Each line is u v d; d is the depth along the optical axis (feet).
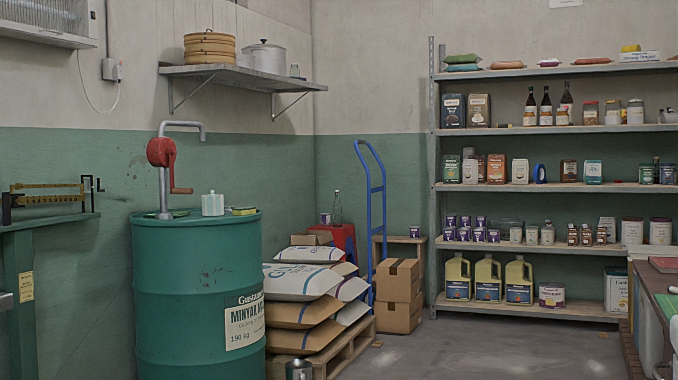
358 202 15.452
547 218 13.940
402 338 12.428
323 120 15.619
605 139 13.414
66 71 8.004
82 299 8.297
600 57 12.326
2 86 7.107
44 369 7.706
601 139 13.441
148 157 8.270
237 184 12.126
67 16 7.690
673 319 3.652
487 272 13.549
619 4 13.136
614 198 13.436
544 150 13.859
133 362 9.277
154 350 8.400
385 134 15.090
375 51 15.030
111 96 8.791
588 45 13.398
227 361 8.410
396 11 14.784
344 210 15.595
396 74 14.893
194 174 10.739
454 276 13.793
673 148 12.978
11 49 7.217
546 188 12.708
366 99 15.194
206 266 8.242
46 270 7.723
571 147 13.661
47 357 7.748
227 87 11.748
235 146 12.042
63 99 7.961
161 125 8.372
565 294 13.923
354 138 15.369
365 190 15.367
